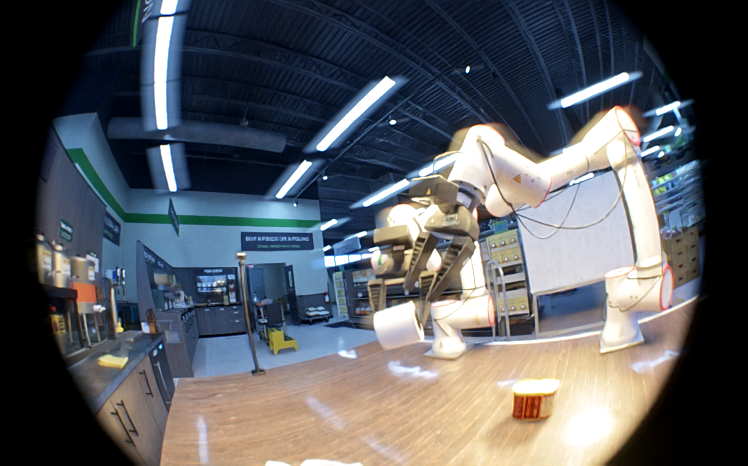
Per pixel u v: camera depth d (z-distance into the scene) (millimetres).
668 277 180
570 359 421
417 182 357
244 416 437
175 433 243
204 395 510
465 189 362
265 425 409
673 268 909
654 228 232
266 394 606
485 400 424
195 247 5571
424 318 347
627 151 281
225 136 4263
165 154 3602
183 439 235
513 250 2737
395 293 4890
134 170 4477
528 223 2165
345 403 556
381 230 440
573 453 113
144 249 2372
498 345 767
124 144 3365
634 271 314
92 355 319
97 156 2057
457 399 474
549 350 543
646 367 145
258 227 7065
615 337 323
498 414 345
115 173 3136
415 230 527
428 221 406
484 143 364
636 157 263
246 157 7311
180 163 5669
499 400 400
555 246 1914
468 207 360
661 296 180
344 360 975
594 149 399
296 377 781
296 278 7444
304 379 761
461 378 592
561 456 126
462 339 840
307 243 8032
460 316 807
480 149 368
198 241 5674
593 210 1578
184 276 5091
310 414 491
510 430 271
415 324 311
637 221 285
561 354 477
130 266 3986
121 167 3463
